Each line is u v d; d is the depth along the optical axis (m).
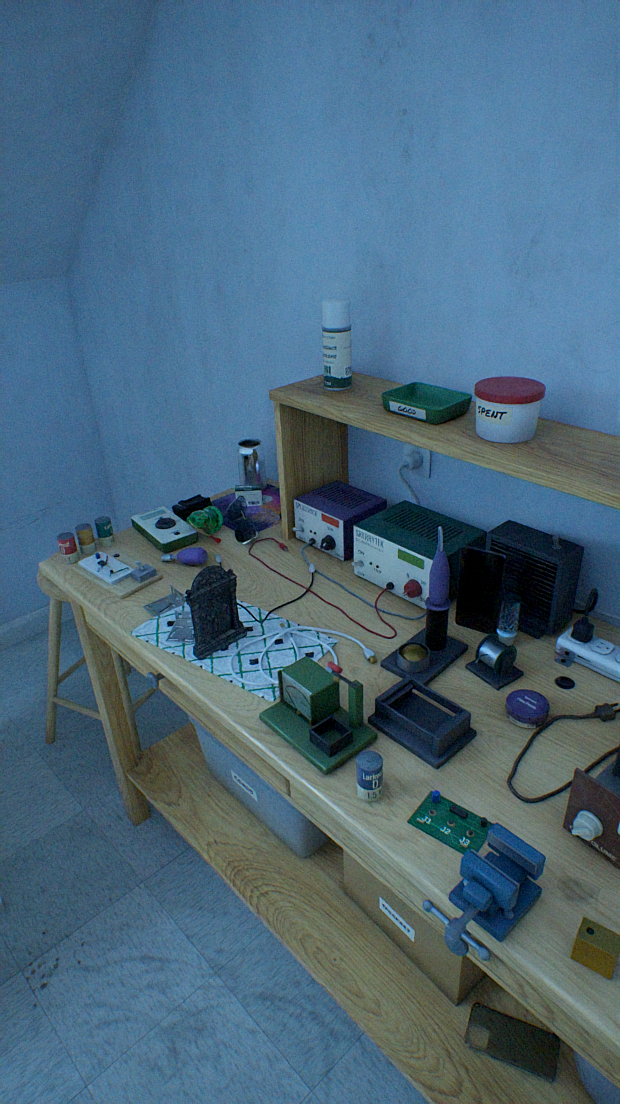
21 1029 1.427
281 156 1.382
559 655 1.137
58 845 1.805
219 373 1.819
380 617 1.241
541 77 0.975
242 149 1.453
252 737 1.006
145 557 1.467
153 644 1.203
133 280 1.956
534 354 1.141
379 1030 1.216
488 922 0.739
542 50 0.961
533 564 1.166
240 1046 1.384
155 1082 1.336
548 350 1.120
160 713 2.217
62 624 2.663
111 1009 1.453
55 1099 1.319
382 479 1.516
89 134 1.729
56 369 2.328
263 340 1.636
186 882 1.699
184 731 1.863
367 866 0.975
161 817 1.869
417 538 1.259
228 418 1.866
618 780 0.850
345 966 1.313
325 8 1.185
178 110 1.553
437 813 0.876
